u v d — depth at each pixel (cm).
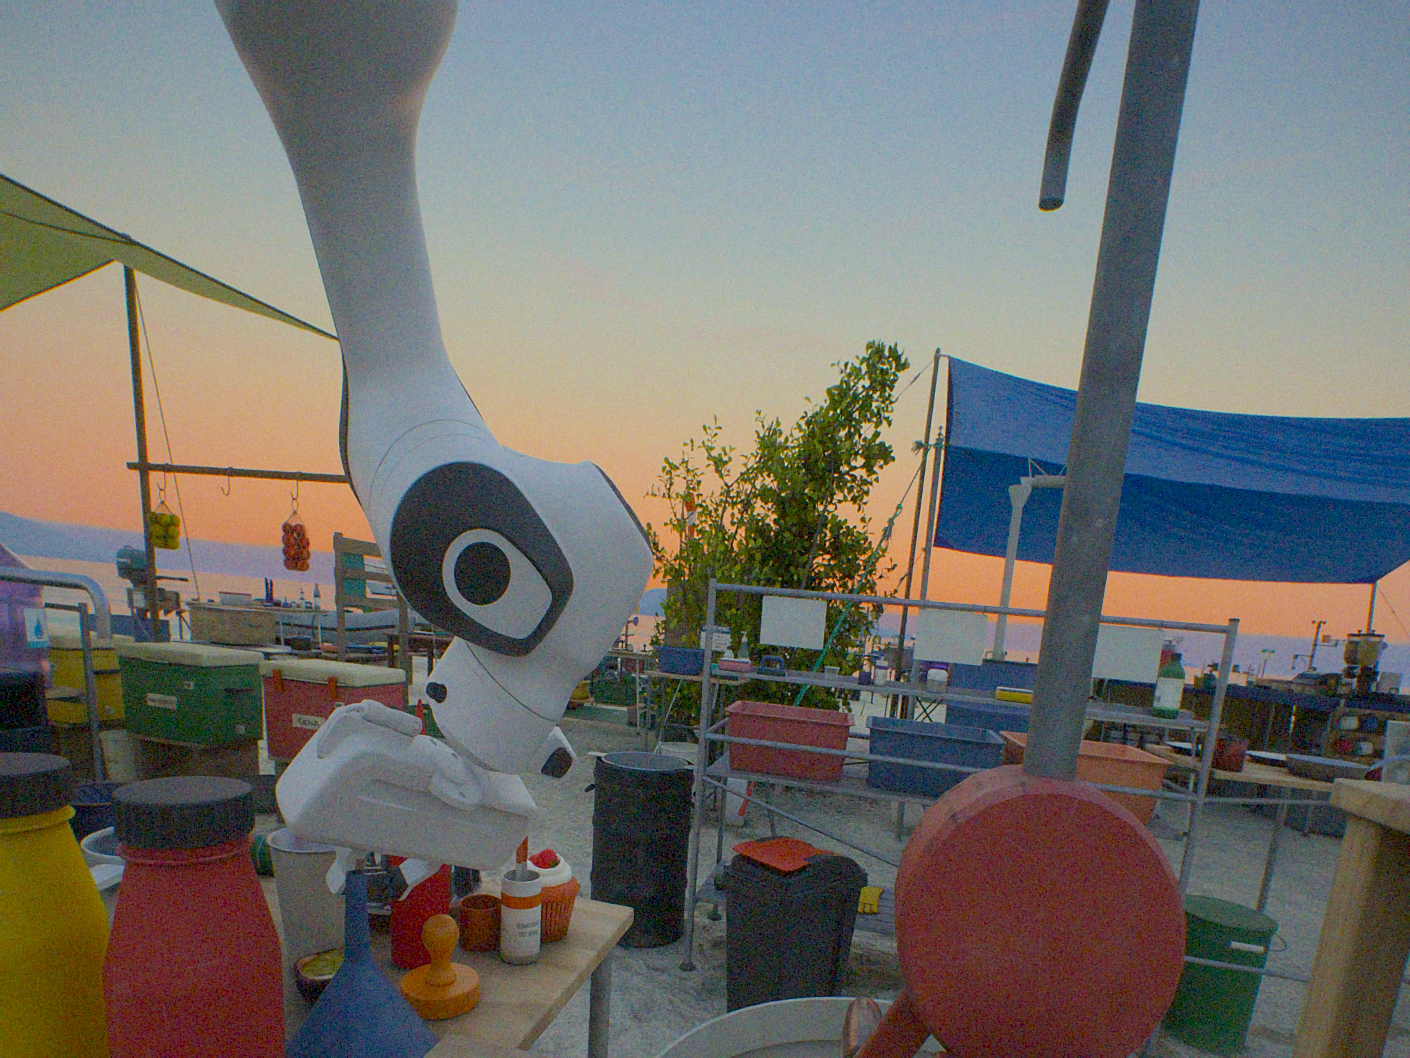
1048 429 533.6
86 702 266.4
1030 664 376.3
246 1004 34.0
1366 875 55.5
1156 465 478.7
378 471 42.4
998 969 35.3
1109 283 31.5
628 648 754.6
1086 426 32.6
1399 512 665.4
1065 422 565.1
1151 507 720.2
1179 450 536.6
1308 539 723.1
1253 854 511.0
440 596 41.5
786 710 286.2
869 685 238.5
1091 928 34.0
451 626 43.6
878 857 242.6
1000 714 379.0
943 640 227.3
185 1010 32.2
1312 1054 59.4
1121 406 31.8
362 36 28.6
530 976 67.8
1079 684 34.1
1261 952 228.0
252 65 30.5
